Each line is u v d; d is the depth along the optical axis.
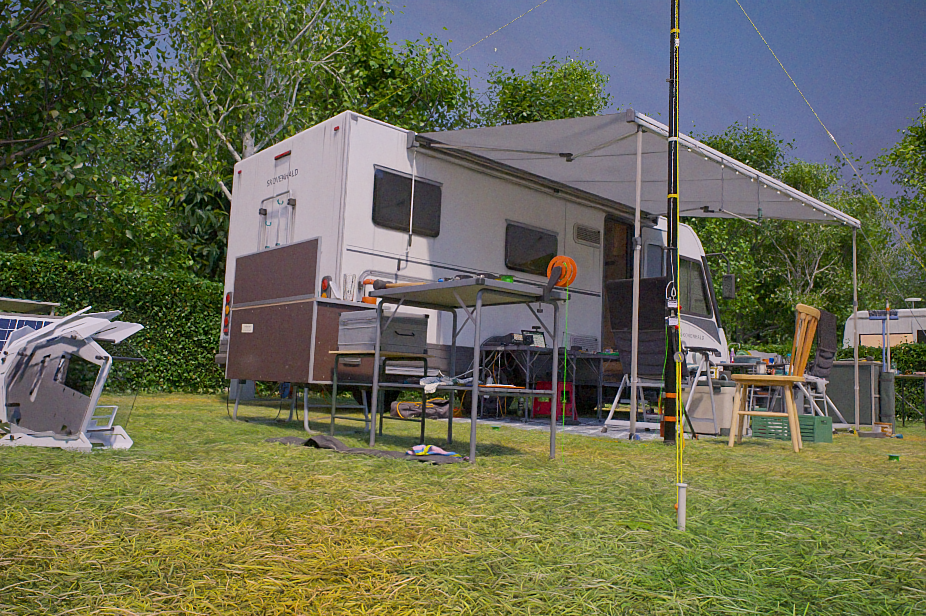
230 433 3.408
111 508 1.570
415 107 19.786
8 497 1.616
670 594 1.074
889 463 3.618
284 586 1.039
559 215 8.021
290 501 1.703
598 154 6.122
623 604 0.943
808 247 37.108
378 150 6.400
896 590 1.170
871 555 1.314
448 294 3.171
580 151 6.098
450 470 2.468
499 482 2.207
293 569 1.108
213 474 2.132
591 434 4.708
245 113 13.868
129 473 2.007
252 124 13.770
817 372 7.033
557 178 7.668
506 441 3.985
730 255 25.421
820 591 1.086
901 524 1.700
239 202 7.714
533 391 2.942
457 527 1.521
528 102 19.656
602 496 2.003
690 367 5.487
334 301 3.875
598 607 0.978
